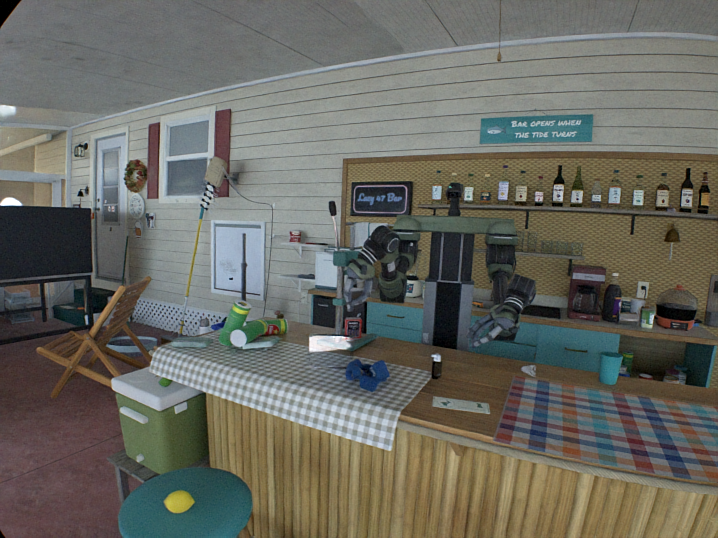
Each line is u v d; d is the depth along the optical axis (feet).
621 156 8.176
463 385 3.949
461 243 6.319
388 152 10.744
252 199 13.043
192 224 14.451
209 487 3.341
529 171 9.119
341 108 11.218
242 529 3.008
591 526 3.258
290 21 8.070
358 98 10.970
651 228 8.090
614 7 6.721
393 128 10.594
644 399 3.635
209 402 5.313
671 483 2.341
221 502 3.158
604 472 2.535
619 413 3.333
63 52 8.555
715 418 3.147
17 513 4.844
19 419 7.651
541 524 3.467
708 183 7.476
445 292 6.468
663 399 3.625
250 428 5.026
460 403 3.514
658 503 2.996
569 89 8.580
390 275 4.438
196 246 13.765
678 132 7.697
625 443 2.804
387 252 4.015
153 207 15.391
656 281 8.143
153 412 5.021
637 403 3.543
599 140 8.433
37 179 16.718
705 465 2.419
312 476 4.624
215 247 14.028
